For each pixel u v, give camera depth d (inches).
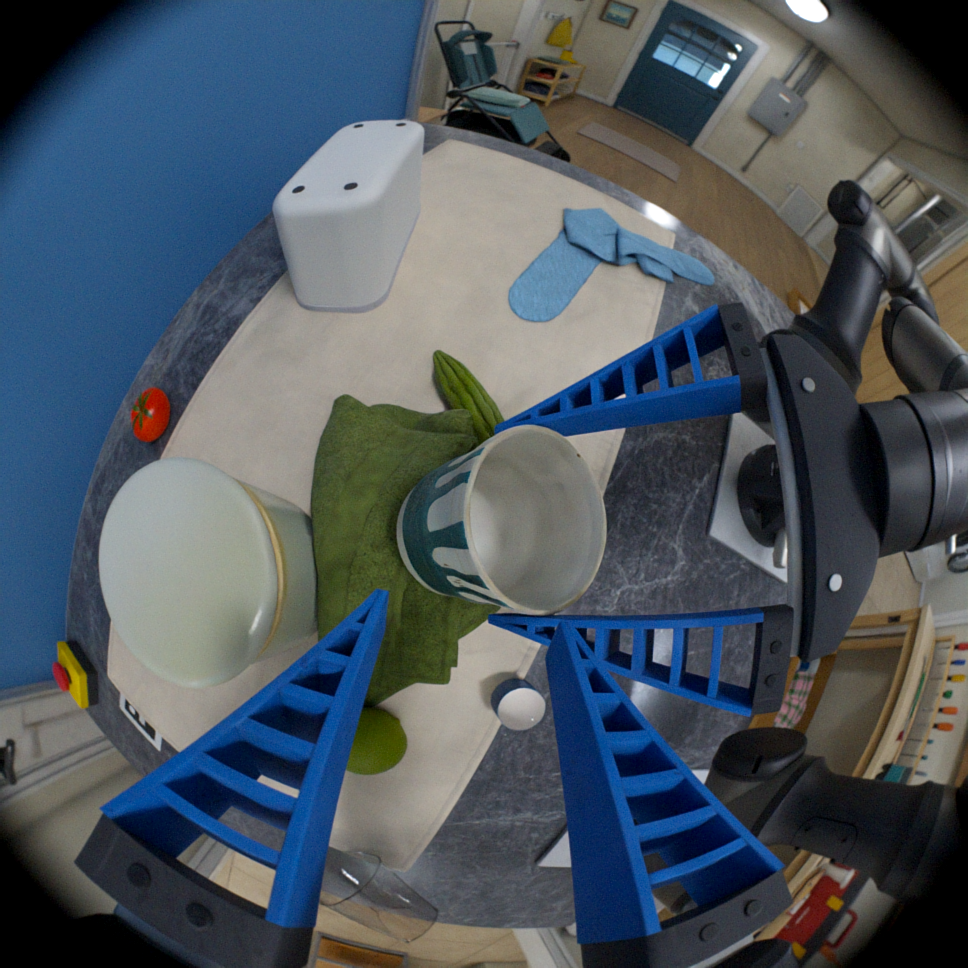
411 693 12.12
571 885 10.24
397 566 9.74
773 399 4.62
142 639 5.20
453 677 12.49
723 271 20.24
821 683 39.92
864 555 2.99
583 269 17.29
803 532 4.02
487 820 11.16
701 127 76.45
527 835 11.13
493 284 16.25
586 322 16.60
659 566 14.65
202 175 8.51
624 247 17.54
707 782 7.56
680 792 2.25
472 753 11.88
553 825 11.41
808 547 3.71
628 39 43.73
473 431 13.21
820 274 86.29
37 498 6.17
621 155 72.89
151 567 5.86
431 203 17.06
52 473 7.32
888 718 13.29
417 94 16.28
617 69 65.25
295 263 11.63
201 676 5.72
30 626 4.55
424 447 11.68
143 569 5.74
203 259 13.04
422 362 14.83
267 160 11.87
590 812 2.30
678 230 20.39
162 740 8.93
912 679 12.63
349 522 10.03
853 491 3.27
